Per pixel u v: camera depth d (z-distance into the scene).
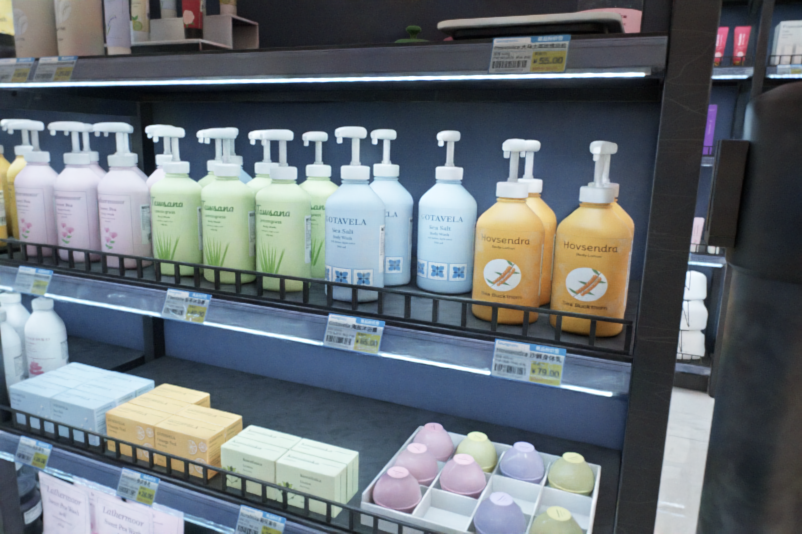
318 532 0.733
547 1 0.877
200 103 1.154
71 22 0.824
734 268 0.331
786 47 1.958
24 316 1.152
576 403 0.965
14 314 1.142
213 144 1.158
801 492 0.314
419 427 0.918
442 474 0.787
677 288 0.524
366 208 0.695
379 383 1.105
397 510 0.728
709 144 2.094
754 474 0.322
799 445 0.310
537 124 0.913
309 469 0.759
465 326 0.620
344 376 1.132
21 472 1.293
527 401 0.997
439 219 0.751
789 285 0.300
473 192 0.971
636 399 0.554
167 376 1.187
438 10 0.942
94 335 1.386
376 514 0.708
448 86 0.884
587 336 0.616
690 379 2.268
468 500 0.756
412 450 0.806
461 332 0.616
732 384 0.330
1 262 0.888
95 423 0.906
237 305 0.718
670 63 0.496
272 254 0.749
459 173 0.756
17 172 1.042
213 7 1.104
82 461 0.883
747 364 0.319
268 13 1.062
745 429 0.323
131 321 1.331
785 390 0.308
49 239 0.929
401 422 1.019
